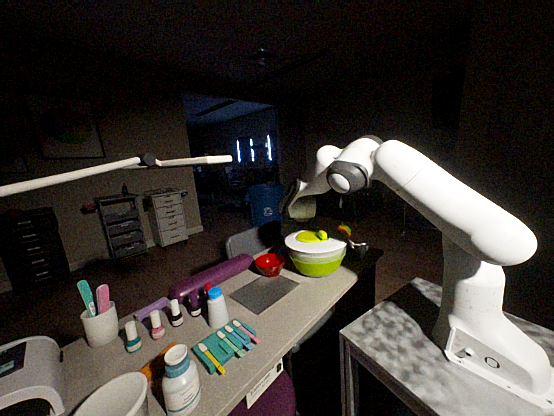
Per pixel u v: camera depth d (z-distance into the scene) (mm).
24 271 2263
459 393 483
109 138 2987
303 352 1398
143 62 3197
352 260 987
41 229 2312
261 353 549
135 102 3164
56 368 500
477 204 462
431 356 565
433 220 521
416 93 4125
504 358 489
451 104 2773
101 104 2903
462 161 2808
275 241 1343
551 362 542
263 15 2344
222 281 872
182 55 3064
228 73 3804
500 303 513
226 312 660
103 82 2902
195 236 3791
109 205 3049
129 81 3096
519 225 413
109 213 2978
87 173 383
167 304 765
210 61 3302
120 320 712
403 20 2661
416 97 4137
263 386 535
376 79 4542
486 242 426
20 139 2464
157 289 2242
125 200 3177
